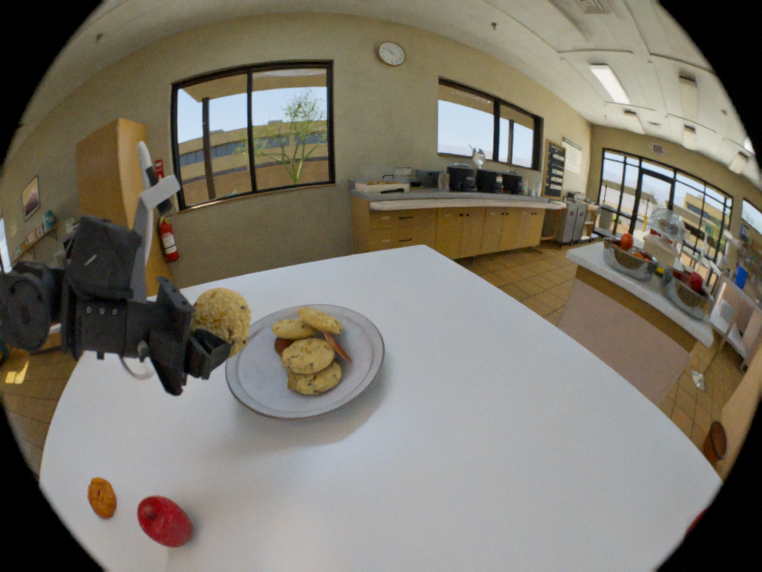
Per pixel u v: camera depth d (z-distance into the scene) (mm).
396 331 497
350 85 1886
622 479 139
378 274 739
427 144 2493
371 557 142
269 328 451
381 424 308
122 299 131
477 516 176
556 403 302
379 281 698
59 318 78
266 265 2402
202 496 170
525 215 2853
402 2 1211
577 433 242
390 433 294
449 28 1634
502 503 184
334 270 769
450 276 724
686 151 1375
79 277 79
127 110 980
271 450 258
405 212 2159
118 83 724
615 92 1503
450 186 2450
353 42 1637
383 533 169
